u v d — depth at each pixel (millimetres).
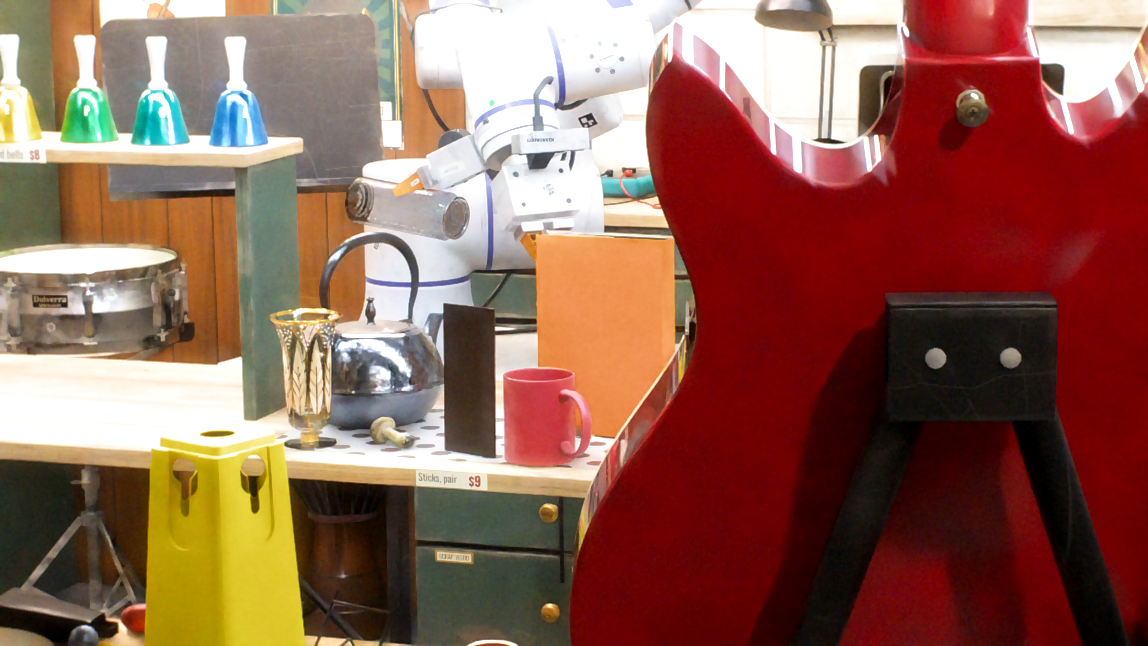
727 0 4961
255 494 4915
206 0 5304
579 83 3172
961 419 1141
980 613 1255
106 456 3081
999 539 1234
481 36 3160
